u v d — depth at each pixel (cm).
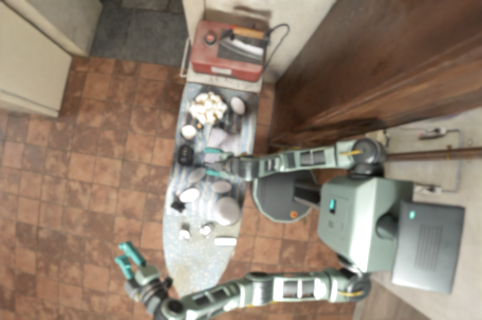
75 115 188.1
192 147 108.3
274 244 198.3
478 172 108.4
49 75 162.2
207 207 108.2
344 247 67.1
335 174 203.9
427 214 41.0
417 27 43.4
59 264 184.0
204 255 107.6
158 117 193.6
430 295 123.6
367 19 64.5
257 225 197.9
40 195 184.2
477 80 37.0
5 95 124.4
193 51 97.4
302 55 129.6
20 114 183.8
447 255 37.6
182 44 196.1
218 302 52.7
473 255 102.2
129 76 192.6
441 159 125.6
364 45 65.8
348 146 72.2
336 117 85.8
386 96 57.7
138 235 189.9
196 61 97.6
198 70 105.8
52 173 185.3
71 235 185.4
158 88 194.0
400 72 49.2
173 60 195.2
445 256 37.8
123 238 188.9
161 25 195.1
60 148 186.5
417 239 41.6
